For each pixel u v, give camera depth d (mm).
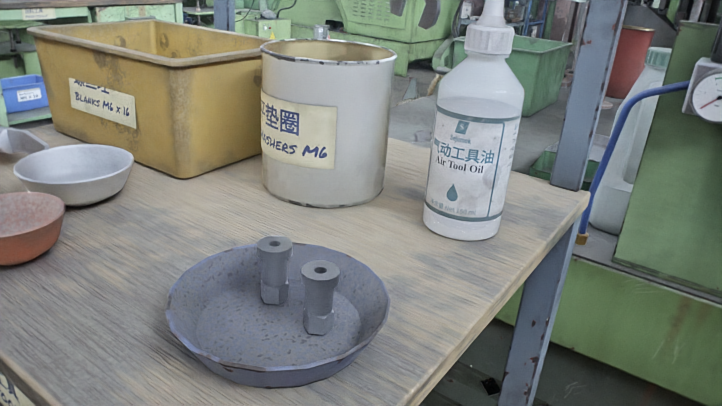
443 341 253
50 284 273
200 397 211
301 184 370
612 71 1357
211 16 3921
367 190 384
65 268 287
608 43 390
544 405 1346
